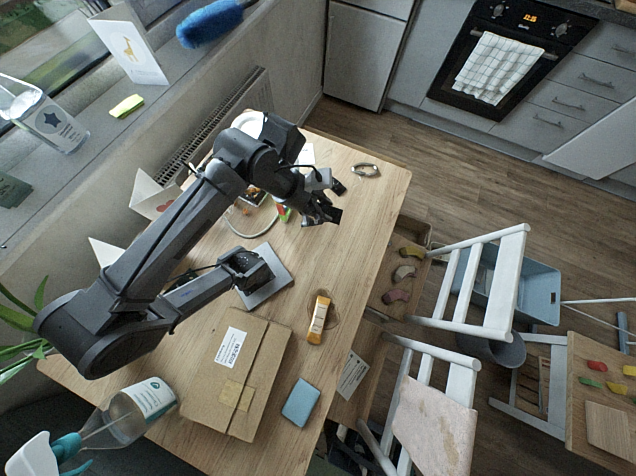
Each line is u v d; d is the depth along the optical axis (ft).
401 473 1.666
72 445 0.992
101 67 2.125
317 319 1.883
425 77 5.088
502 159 5.931
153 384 1.583
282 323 1.913
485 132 5.766
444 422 1.503
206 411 1.554
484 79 4.358
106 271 0.724
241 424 1.546
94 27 1.835
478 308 4.450
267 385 1.639
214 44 2.597
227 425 1.531
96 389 1.674
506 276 1.877
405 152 5.845
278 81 4.134
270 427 1.645
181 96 2.351
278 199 1.324
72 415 2.213
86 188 1.888
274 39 3.527
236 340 1.727
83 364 0.640
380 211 2.367
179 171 2.499
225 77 2.930
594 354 2.945
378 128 6.112
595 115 4.386
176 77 2.361
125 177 2.262
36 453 0.894
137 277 0.721
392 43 4.616
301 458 1.589
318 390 1.747
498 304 1.810
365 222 2.310
